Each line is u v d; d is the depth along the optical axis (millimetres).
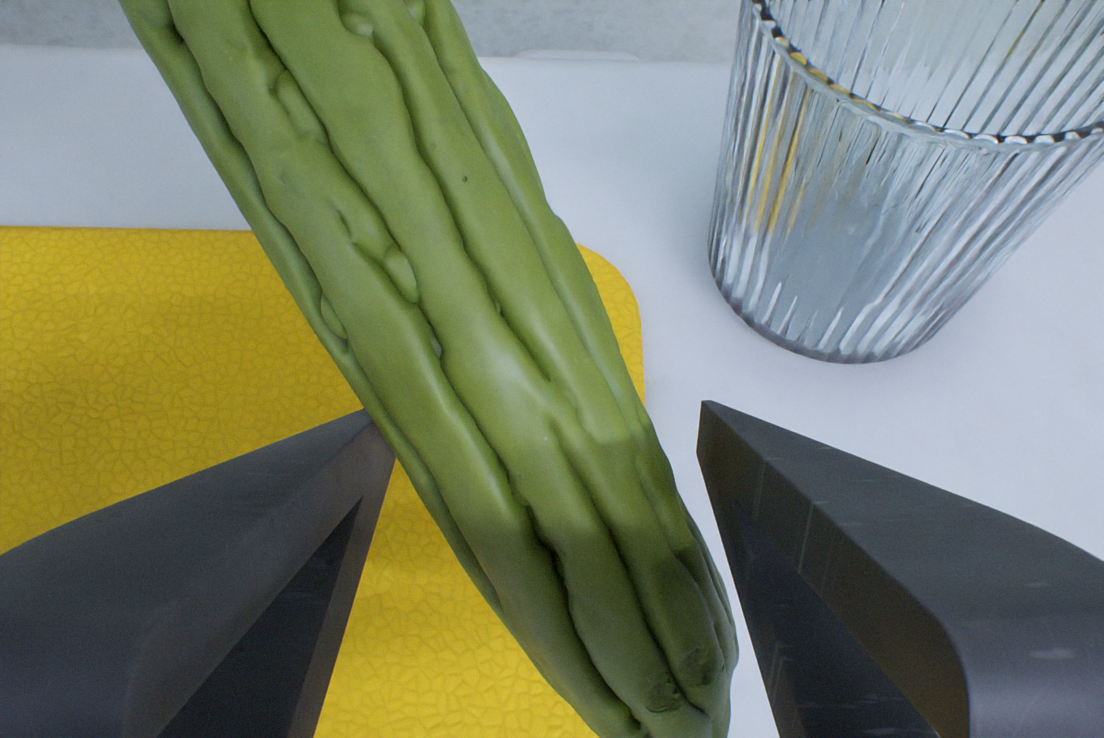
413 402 117
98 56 303
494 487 120
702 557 132
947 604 76
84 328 251
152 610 75
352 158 109
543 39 436
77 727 70
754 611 122
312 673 113
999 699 70
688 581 128
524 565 124
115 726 70
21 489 229
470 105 115
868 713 108
